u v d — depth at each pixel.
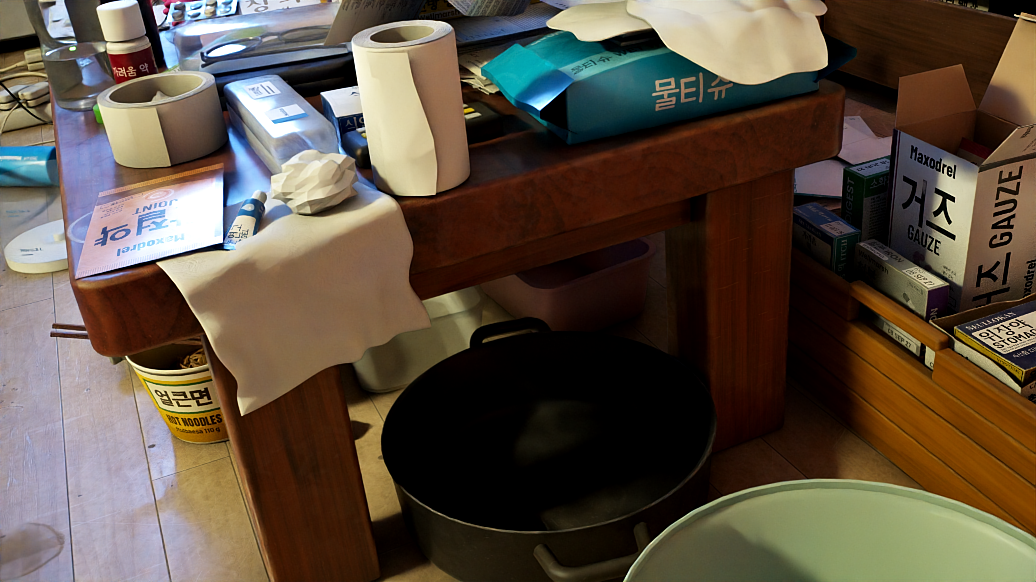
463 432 0.972
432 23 0.669
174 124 0.761
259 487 0.736
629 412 0.970
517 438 0.961
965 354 0.787
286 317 0.644
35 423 1.072
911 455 0.858
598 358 0.966
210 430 0.995
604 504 0.868
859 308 0.896
